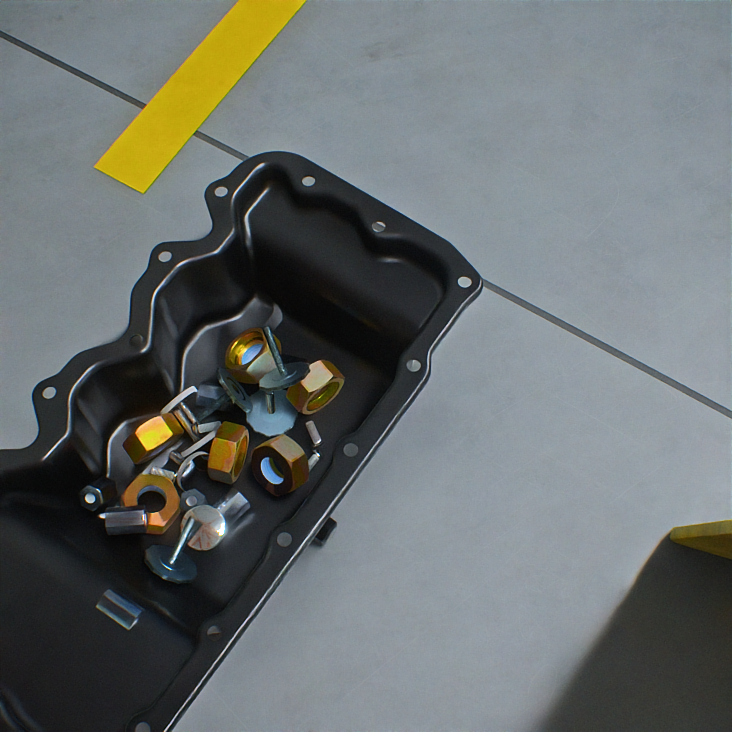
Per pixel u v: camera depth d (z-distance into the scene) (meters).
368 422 0.743
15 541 0.731
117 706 0.689
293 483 0.789
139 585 0.740
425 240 0.795
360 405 0.845
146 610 0.719
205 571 0.792
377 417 0.744
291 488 0.792
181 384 0.846
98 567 0.734
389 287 0.806
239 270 0.835
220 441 0.788
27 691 0.693
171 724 0.669
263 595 0.699
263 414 0.837
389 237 0.797
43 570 0.724
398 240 0.798
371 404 0.845
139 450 0.790
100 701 0.691
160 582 0.760
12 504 0.750
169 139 0.945
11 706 0.686
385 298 0.803
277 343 0.836
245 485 0.818
